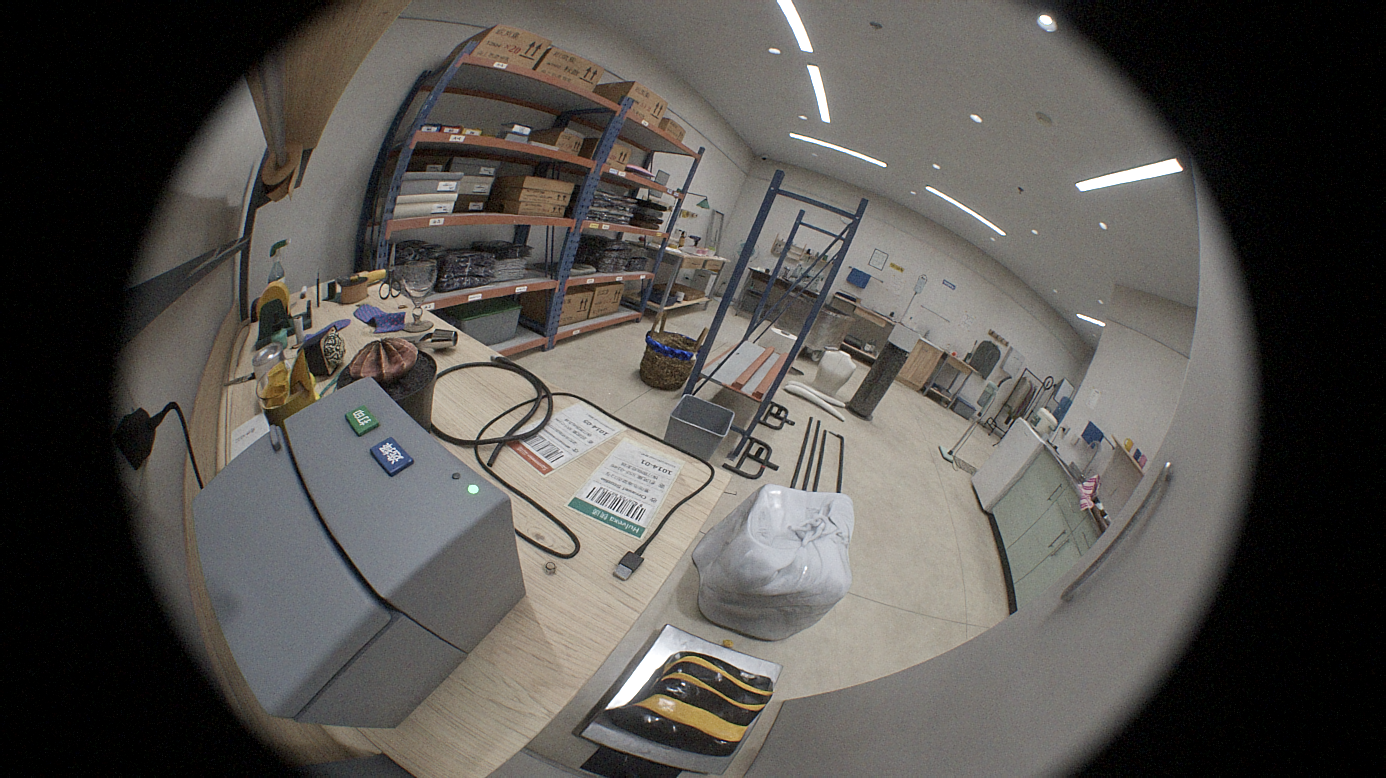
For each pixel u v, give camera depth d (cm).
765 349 241.3
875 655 81.7
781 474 174.6
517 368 47.7
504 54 45.5
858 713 35.4
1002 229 217.1
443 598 10.2
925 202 303.3
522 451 34.6
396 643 6.6
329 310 43.6
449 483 12.3
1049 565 84.7
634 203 234.3
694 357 204.5
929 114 102.1
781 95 177.4
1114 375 91.3
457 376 42.0
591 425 42.4
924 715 19.9
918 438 282.6
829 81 121.6
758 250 499.1
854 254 441.3
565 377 196.7
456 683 11.0
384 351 22.3
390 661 5.8
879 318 427.1
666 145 207.3
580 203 161.8
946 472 237.0
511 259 159.9
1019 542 129.4
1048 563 86.8
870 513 163.2
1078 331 266.5
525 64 60.4
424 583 8.7
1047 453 142.1
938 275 394.9
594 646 18.8
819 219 438.1
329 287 44.9
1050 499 117.4
